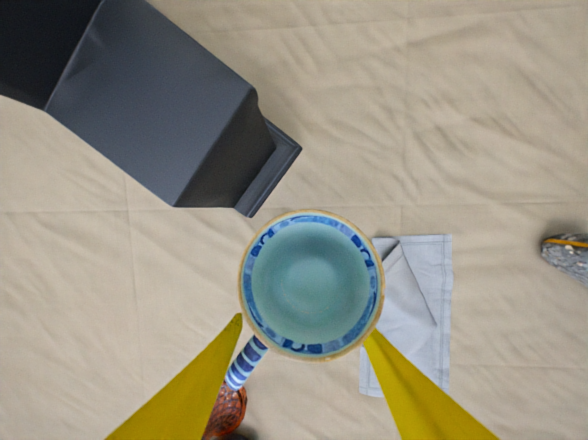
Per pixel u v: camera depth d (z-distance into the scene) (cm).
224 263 23.3
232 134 11.5
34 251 24.3
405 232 22.0
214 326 24.1
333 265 14.9
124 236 23.6
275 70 21.2
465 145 21.0
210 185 13.2
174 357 24.7
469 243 21.8
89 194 23.4
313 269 15.4
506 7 19.7
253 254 10.6
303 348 8.7
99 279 24.3
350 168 21.7
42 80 10.3
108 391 25.6
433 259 22.0
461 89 20.5
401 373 6.6
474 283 22.2
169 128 10.7
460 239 21.8
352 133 21.4
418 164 21.3
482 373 23.1
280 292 14.3
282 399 24.5
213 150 11.0
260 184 20.3
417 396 5.7
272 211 22.5
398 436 24.2
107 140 11.0
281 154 19.9
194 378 6.4
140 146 10.9
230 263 23.3
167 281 23.9
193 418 6.0
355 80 20.9
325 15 20.5
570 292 21.8
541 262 21.7
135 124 10.8
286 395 24.5
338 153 21.6
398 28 20.3
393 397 6.8
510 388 23.1
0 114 23.0
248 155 15.3
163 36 10.2
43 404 26.1
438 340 22.8
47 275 24.5
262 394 24.6
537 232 21.4
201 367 6.9
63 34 9.9
